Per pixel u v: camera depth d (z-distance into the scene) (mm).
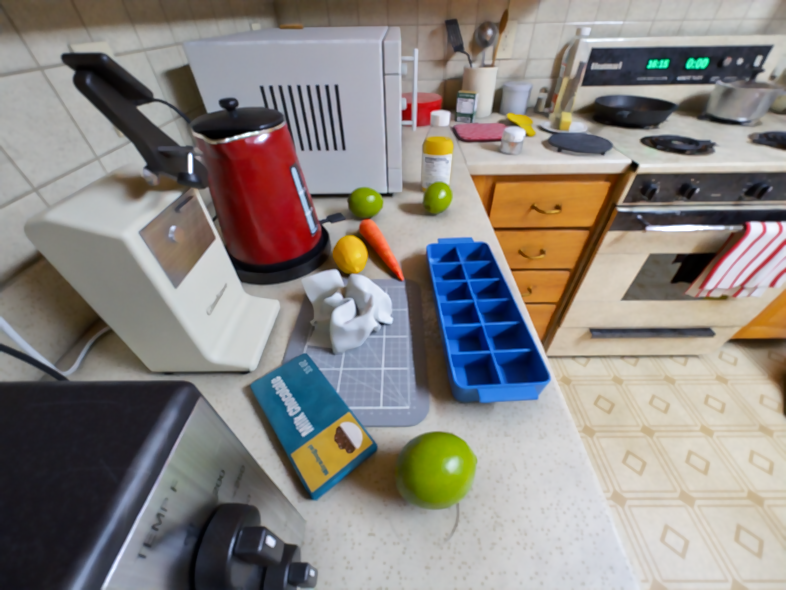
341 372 378
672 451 1180
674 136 997
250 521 131
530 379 365
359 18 1156
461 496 252
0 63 353
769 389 1363
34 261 384
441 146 664
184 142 652
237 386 369
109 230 249
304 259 516
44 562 78
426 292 486
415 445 262
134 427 103
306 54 544
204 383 373
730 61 1161
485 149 964
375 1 1126
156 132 256
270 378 361
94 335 420
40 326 377
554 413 340
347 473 289
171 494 104
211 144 374
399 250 571
